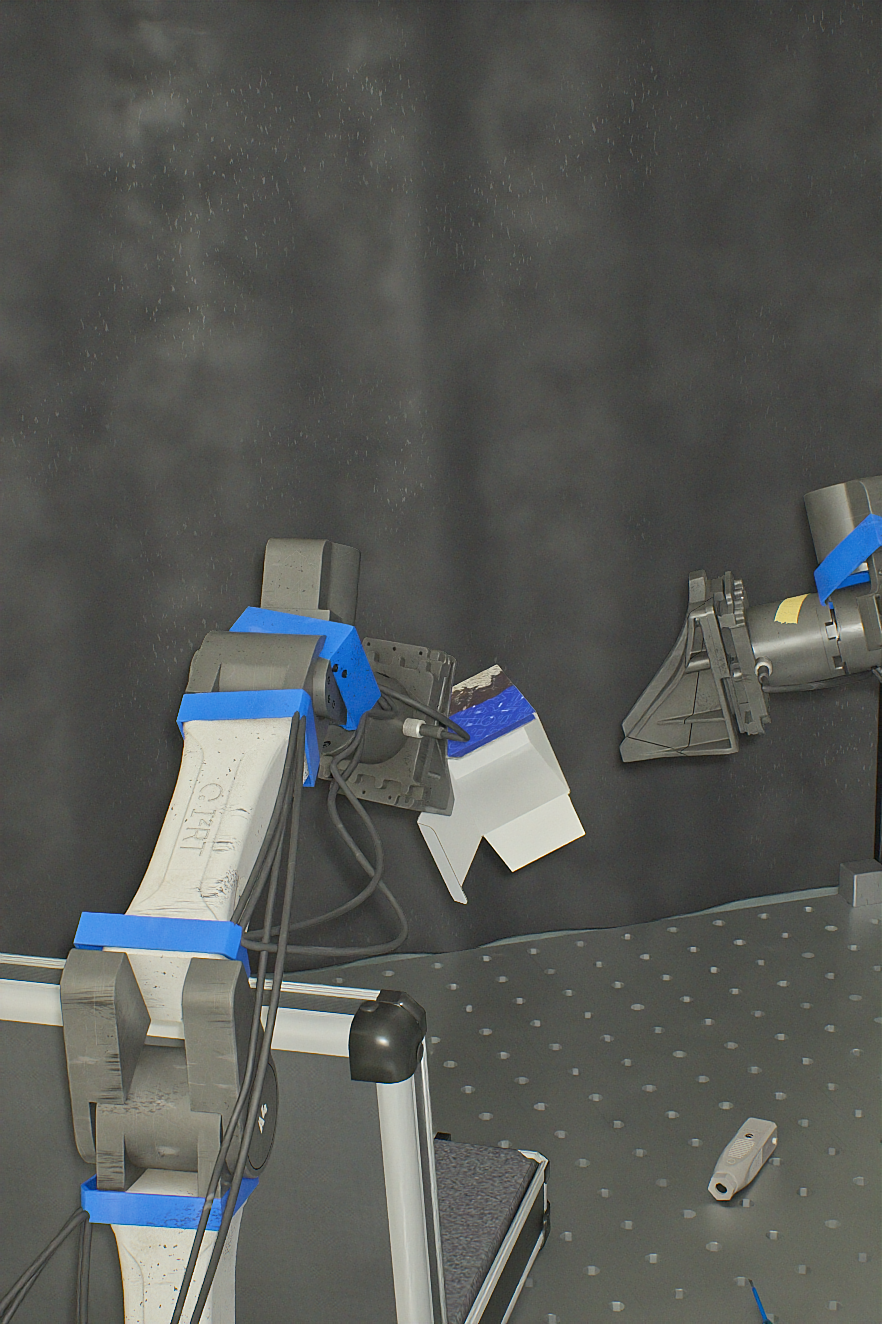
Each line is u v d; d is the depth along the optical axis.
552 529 2.221
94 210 2.019
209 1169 1.156
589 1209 1.827
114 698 2.141
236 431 2.099
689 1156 1.902
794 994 2.189
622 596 2.251
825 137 2.195
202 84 2.005
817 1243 1.771
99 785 2.152
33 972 1.440
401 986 2.228
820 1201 1.829
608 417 2.197
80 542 2.087
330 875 2.250
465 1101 2.003
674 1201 1.835
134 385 2.075
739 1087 2.014
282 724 1.250
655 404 2.215
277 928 1.170
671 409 2.224
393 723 1.417
